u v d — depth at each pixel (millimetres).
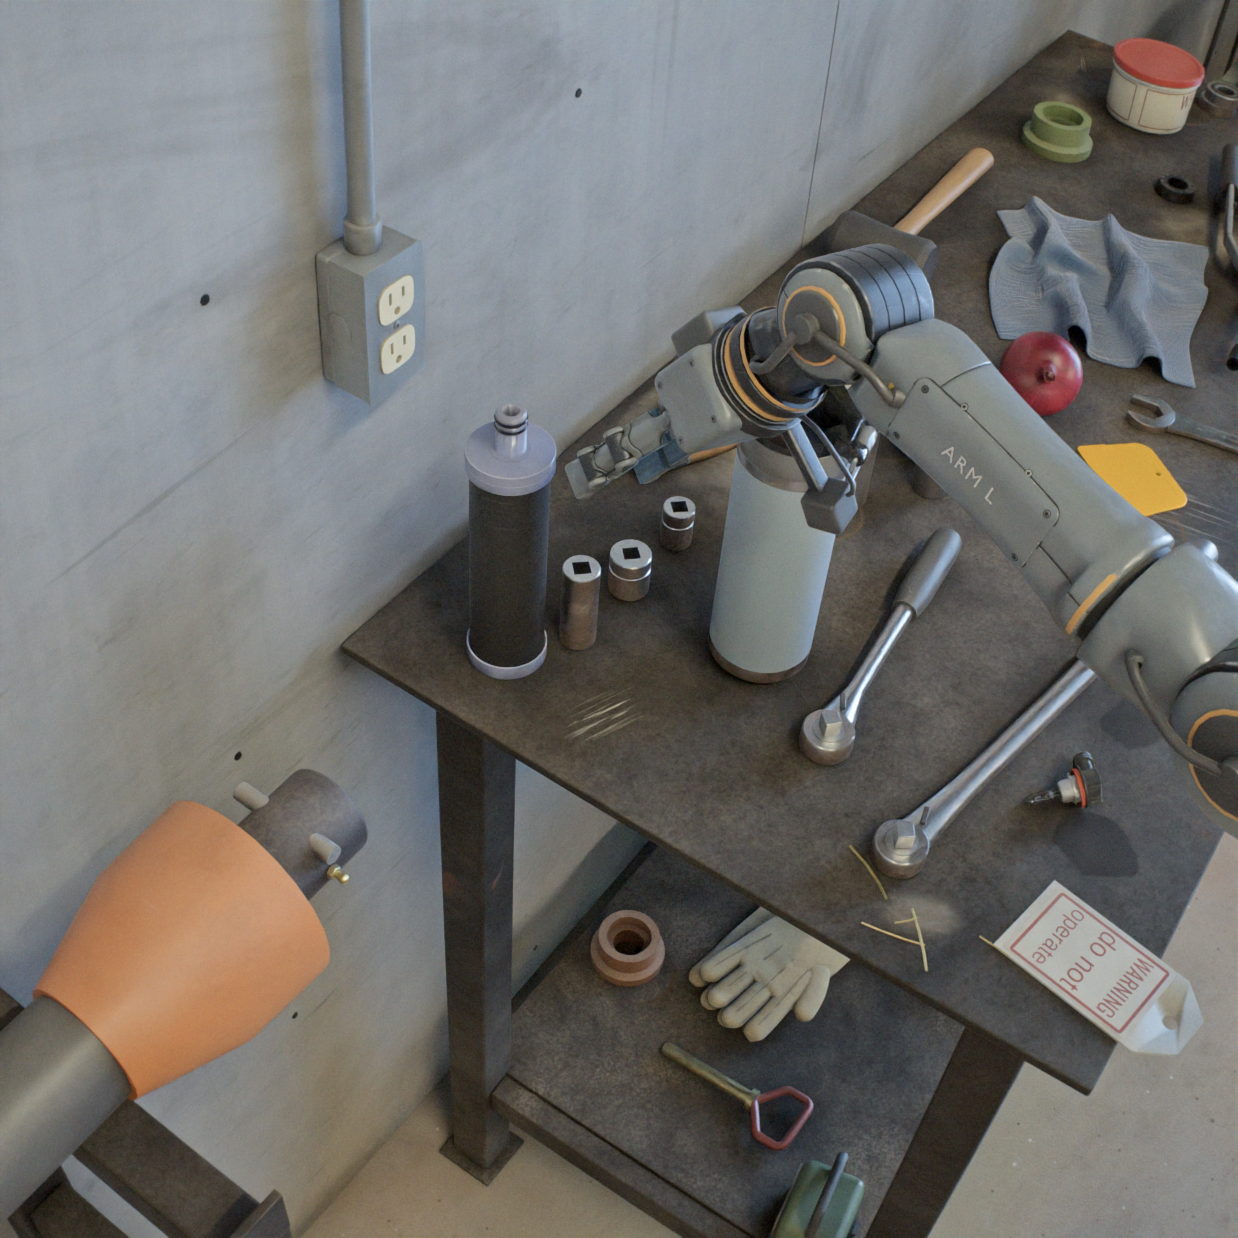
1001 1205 1850
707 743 1166
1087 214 1744
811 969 1808
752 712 1190
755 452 1058
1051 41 2138
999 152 1830
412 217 1071
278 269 975
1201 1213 1846
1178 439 1462
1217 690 686
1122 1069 1990
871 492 1375
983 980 1035
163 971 788
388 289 1004
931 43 1747
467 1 1007
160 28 794
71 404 872
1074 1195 1861
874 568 1308
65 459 888
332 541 1174
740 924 1873
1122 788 1159
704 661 1223
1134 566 731
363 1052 1672
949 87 1864
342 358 1042
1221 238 1735
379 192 1026
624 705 1186
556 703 1183
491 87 1077
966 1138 1189
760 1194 1642
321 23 899
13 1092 745
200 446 990
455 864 1418
